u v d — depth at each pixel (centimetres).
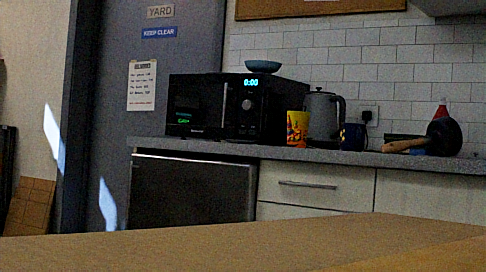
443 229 28.0
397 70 230.3
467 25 215.4
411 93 226.7
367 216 32.0
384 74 233.3
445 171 157.8
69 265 14.8
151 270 15.1
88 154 350.8
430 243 23.1
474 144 212.2
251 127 217.4
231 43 276.2
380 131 233.2
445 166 157.9
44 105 353.4
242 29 273.0
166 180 213.4
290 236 22.8
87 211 350.4
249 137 217.7
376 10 234.9
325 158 178.4
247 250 19.1
